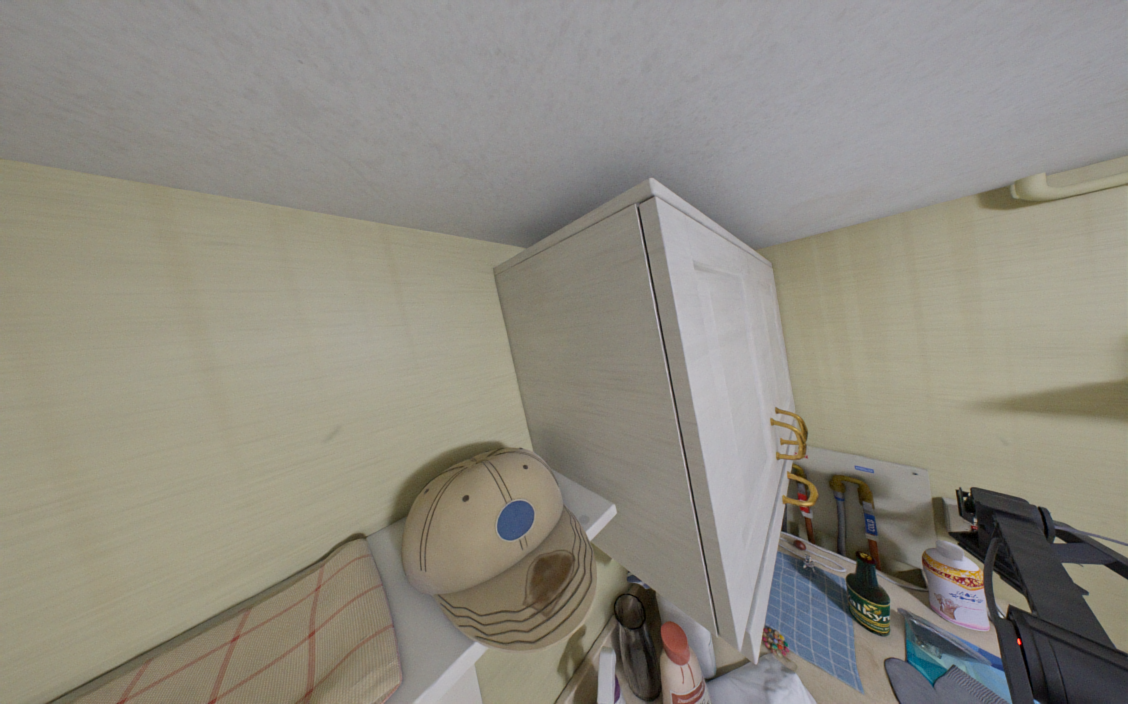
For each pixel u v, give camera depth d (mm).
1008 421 534
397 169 247
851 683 479
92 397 200
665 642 436
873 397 666
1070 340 473
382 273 342
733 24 155
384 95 173
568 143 239
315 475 280
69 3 115
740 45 168
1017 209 485
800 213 506
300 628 203
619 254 260
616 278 268
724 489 266
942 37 179
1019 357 512
